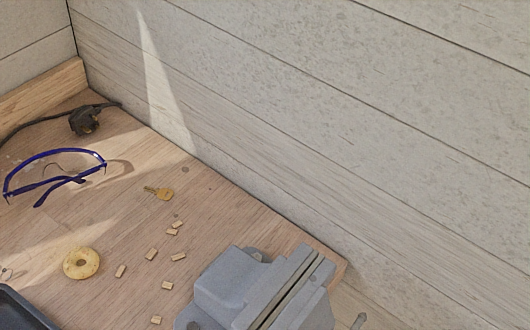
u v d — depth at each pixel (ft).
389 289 2.593
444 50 1.723
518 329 2.174
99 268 2.556
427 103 1.874
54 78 3.226
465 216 2.039
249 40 2.287
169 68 2.800
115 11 2.839
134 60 2.982
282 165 2.615
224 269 2.319
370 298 2.737
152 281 2.520
